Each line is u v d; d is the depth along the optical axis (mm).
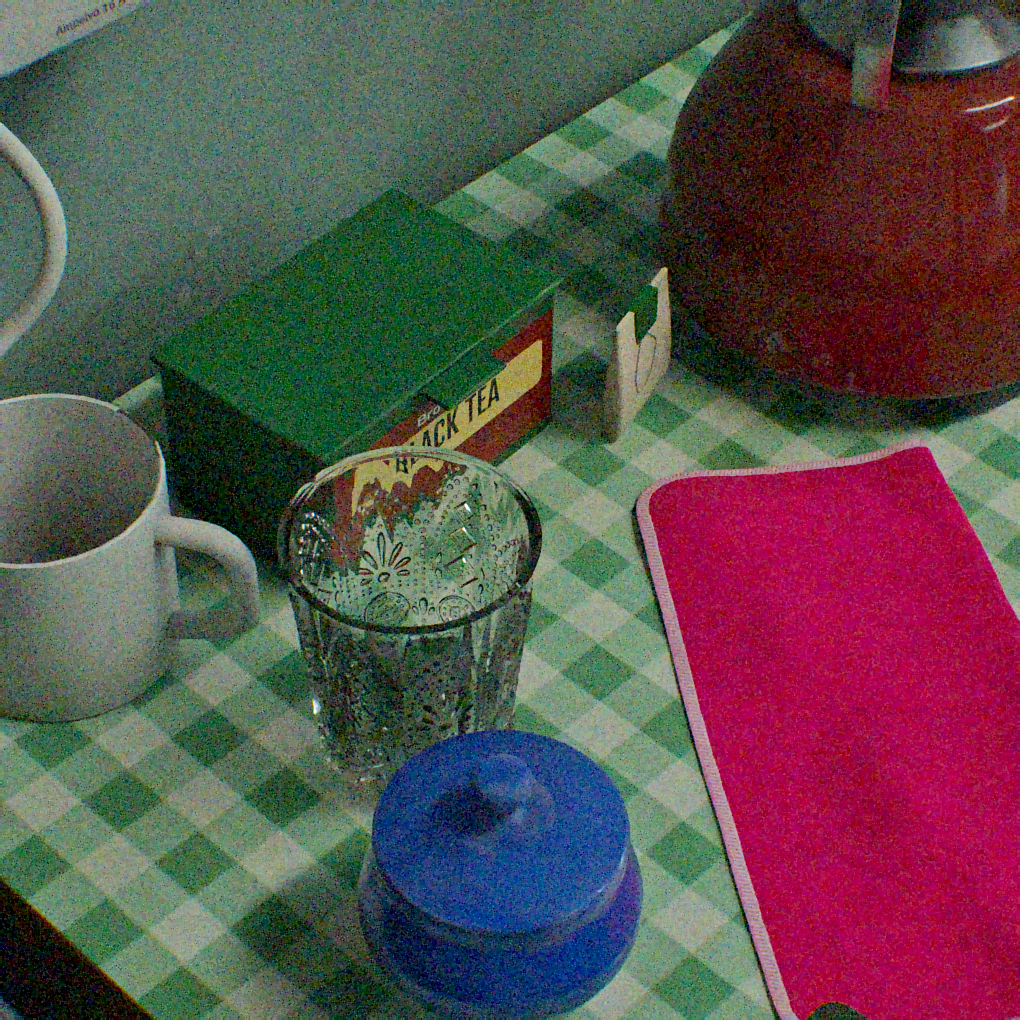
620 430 956
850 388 951
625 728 859
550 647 886
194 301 992
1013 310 931
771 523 923
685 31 1156
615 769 845
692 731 856
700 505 925
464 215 1066
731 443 963
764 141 929
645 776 843
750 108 935
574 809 740
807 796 835
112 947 791
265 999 778
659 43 1145
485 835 730
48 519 901
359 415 864
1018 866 808
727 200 942
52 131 885
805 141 917
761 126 930
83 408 863
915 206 909
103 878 811
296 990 780
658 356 965
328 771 844
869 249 915
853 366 943
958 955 788
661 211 999
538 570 913
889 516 930
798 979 783
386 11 988
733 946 793
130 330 973
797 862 815
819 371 950
